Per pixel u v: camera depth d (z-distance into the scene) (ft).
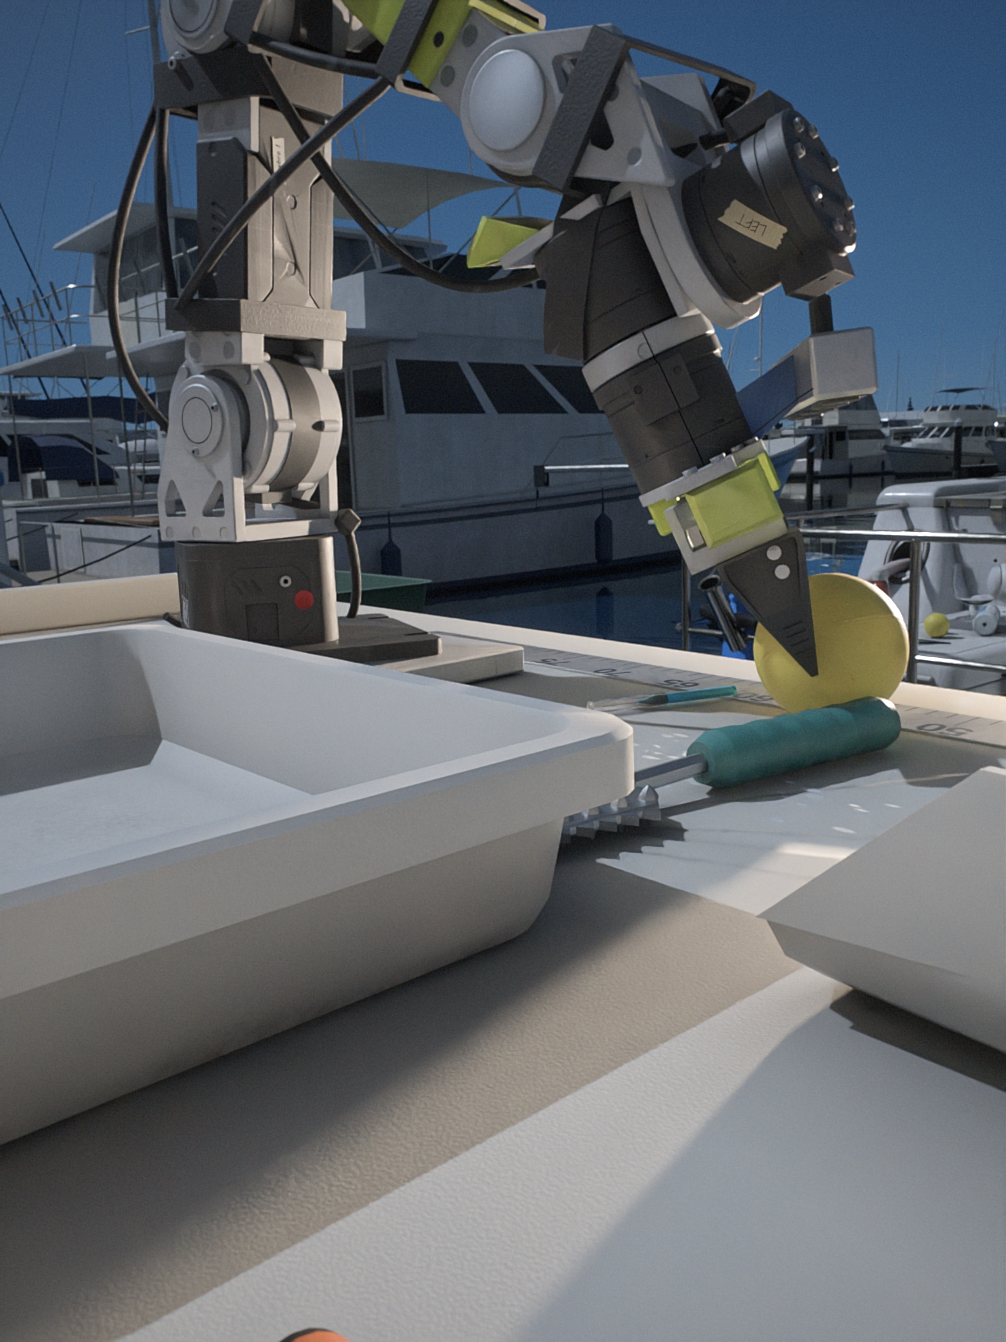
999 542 8.107
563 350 1.549
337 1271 0.561
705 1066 0.736
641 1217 0.592
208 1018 0.729
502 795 0.810
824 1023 0.786
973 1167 0.624
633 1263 0.559
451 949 0.869
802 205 1.324
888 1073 0.720
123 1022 0.687
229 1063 0.761
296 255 1.912
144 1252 0.579
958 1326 0.512
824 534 9.235
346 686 1.198
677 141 1.528
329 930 0.778
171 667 1.514
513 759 0.821
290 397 1.918
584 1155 0.647
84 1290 0.554
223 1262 0.570
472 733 1.041
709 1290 0.539
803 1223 0.583
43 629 2.933
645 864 1.103
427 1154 0.653
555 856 0.933
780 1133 0.661
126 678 1.571
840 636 1.508
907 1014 0.794
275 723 1.309
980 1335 0.506
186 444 1.941
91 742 1.547
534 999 0.836
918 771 1.384
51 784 1.429
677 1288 0.541
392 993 0.853
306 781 1.259
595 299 1.494
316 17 1.785
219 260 1.859
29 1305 0.545
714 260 1.403
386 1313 0.532
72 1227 0.601
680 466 1.513
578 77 1.397
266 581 1.973
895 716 1.440
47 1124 0.678
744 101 1.571
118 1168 0.650
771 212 1.346
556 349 1.555
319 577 2.008
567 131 1.416
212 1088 0.731
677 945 0.919
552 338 1.547
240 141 1.802
